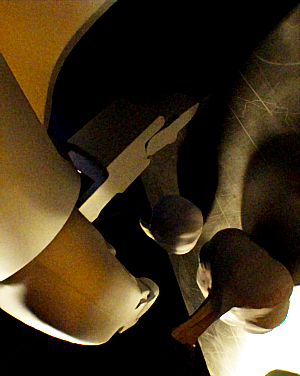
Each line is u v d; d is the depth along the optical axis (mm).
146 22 1147
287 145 105
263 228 132
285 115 102
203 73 1258
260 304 101
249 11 911
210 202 170
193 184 184
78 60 1944
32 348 2308
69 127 2312
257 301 102
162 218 169
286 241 119
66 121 2315
